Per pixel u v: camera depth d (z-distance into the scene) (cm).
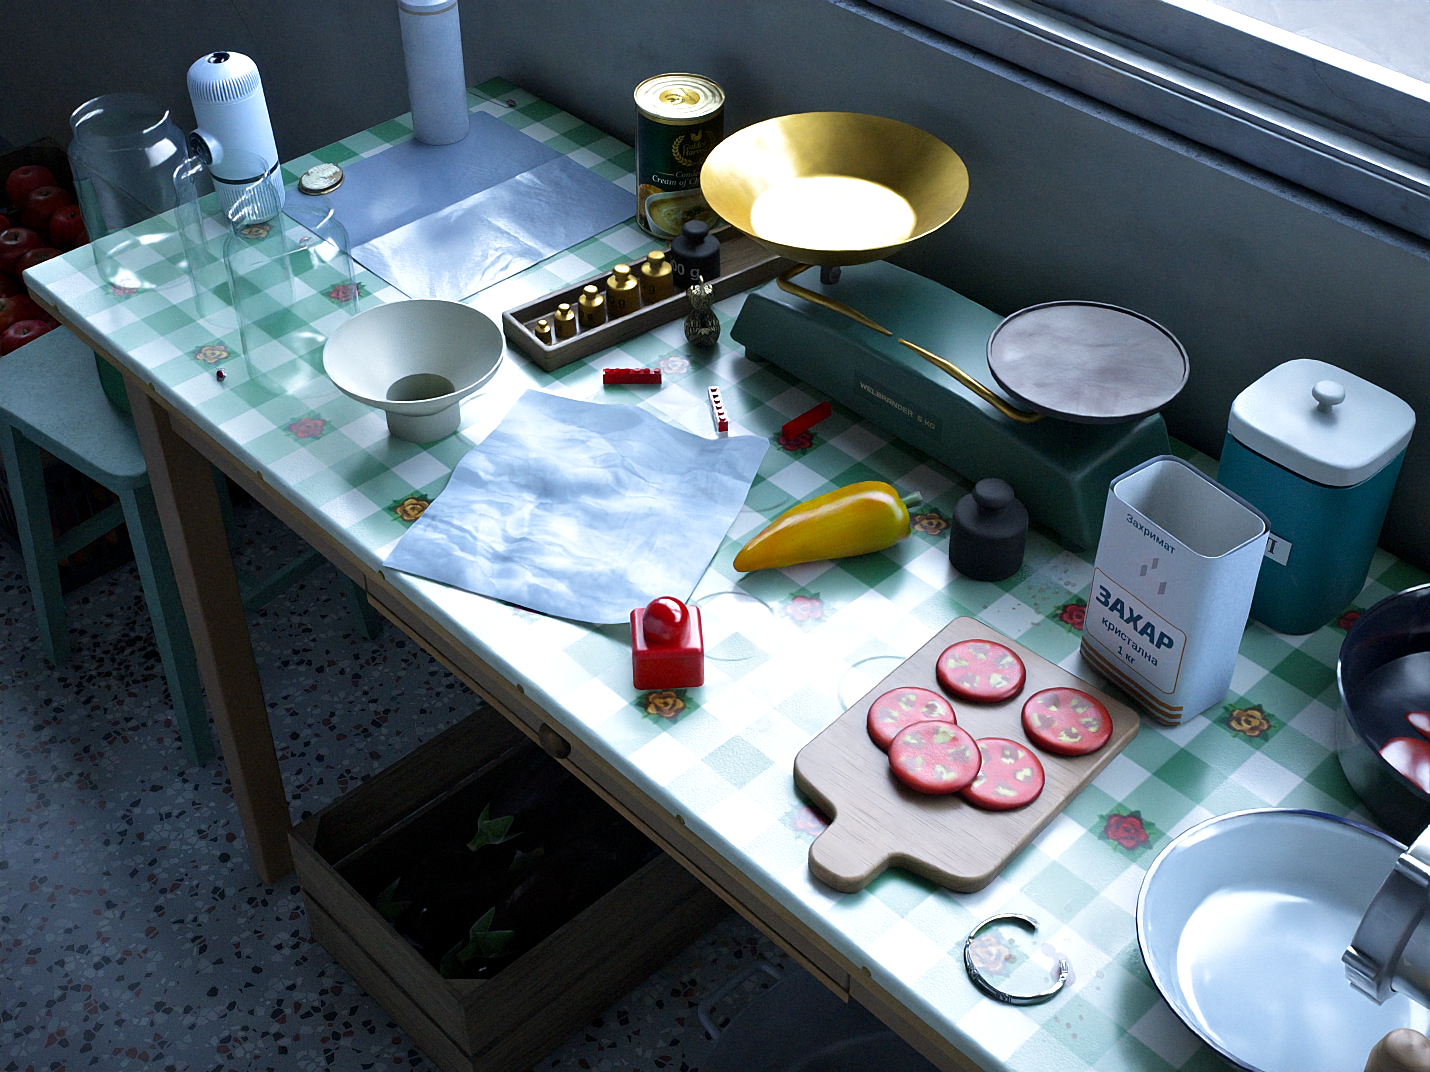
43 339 213.5
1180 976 105.2
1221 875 109.3
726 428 144.4
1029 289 151.3
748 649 126.0
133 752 223.7
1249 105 132.7
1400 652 124.5
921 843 111.3
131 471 195.0
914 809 113.3
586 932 184.4
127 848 212.3
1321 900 109.3
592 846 191.8
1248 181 130.6
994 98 144.5
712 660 125.2
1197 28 135.0
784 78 161.5
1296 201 128.6
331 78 221.2
